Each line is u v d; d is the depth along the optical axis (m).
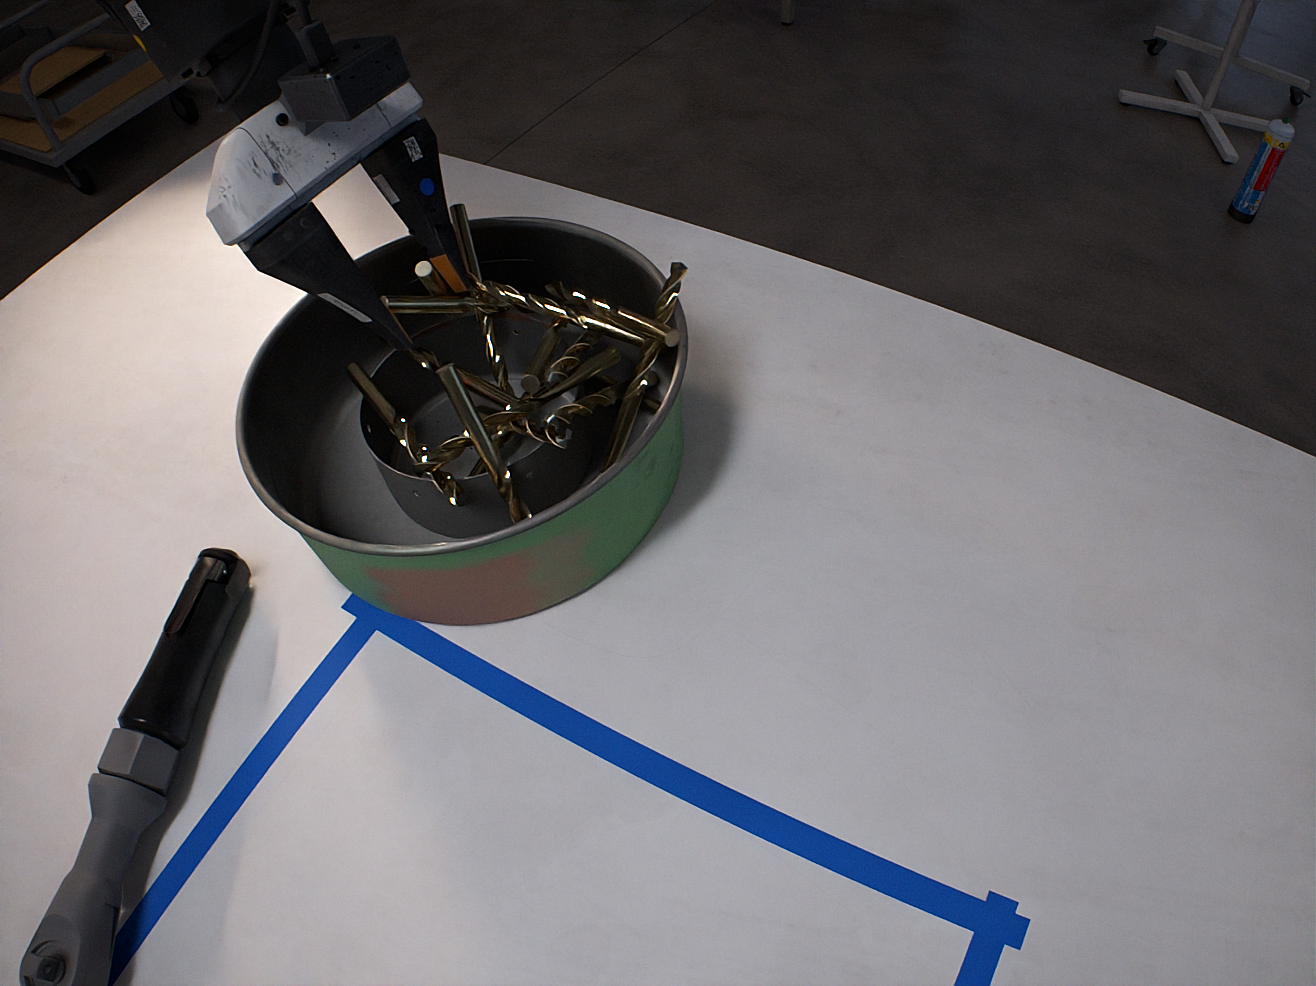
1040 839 0.366
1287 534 0.482
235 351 0.528
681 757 0.383
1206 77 2.580
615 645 0.415
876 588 0.444
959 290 1.713
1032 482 0.494
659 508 0.451
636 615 0.426
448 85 2.203
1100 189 2.016
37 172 1.962
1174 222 1.956
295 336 0.435
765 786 0.377
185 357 0.523
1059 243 1.848
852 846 0.362
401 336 0.408
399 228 0.616
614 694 0.400
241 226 0.322
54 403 0.491
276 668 0.391
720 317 0.565
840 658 0.419
